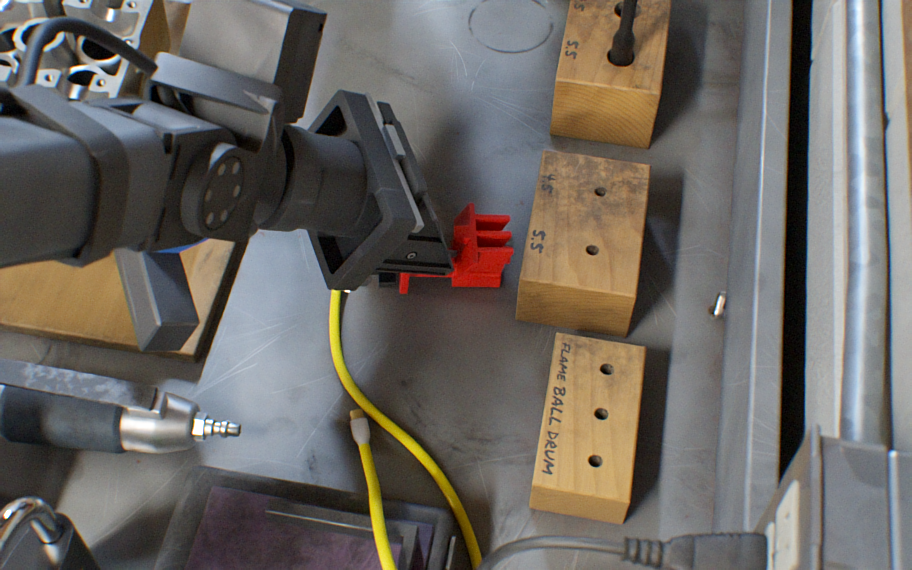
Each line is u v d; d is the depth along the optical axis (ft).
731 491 2.132
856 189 1.842
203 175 1.758
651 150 2.871
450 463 2.381
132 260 2.163
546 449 2.277
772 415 2.079
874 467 1.400
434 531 2.143
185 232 1.823
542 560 2.264
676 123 2.922
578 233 2.515
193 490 2.186
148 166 1.645
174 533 2.138
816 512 1.356
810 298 2.316
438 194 2.785
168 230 1.769
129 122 1.674
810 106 2.641
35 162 1.424
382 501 2.179
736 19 3.140
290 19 1.923
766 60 2.591
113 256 2.623
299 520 2.110
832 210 2.239
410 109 2.942
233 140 1.869
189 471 2.217
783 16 2.670
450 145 2.874
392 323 2.574
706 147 2.878
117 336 2.502
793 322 2.450
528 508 2.326
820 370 2.131
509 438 2.414
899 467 1.401
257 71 1.943
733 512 2.077
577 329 2.563
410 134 2.894
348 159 2.190
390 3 3.165
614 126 2.826
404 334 2.558
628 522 2.311
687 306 2.607
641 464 2.383
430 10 3.151
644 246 2.702
